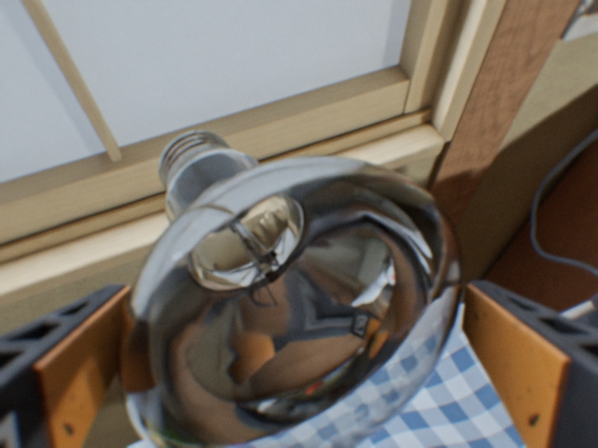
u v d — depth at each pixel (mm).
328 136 447
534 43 413
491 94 452
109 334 88
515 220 828
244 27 342
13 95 314
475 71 410
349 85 423
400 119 460
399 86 428
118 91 344
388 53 423
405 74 431
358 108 430
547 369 71
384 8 379
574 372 66
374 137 464
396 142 464
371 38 400
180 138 149
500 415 397
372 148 460
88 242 405
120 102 352
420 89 441
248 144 411
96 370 82
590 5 404
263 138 412
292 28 360
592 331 74
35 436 64
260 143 416
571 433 67
